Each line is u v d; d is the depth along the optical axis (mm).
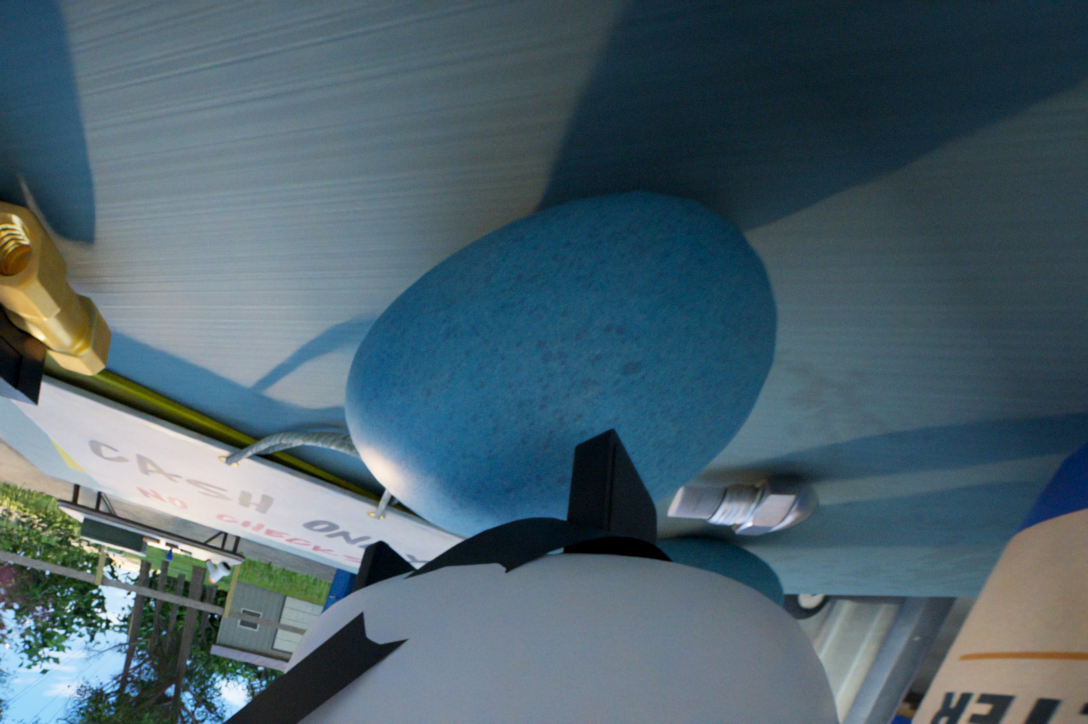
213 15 59
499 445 67
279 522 344
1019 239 60
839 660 1863
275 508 296
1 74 74
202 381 164
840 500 131
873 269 68
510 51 55
